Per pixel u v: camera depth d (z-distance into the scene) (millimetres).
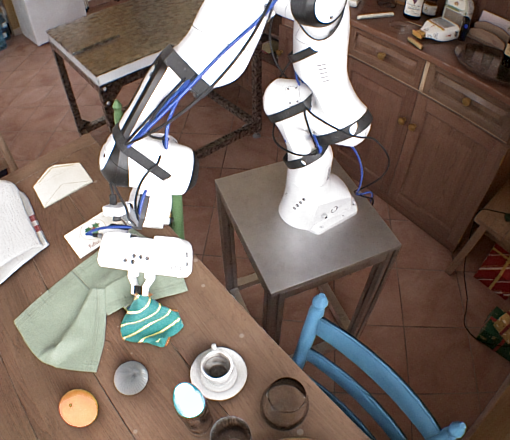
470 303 1742
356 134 845
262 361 830
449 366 1550
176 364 826
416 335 1653
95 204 1127
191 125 2618
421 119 1648
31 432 712
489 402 1425
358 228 1120
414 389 1496
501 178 1648
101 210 1112
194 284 956
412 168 1836
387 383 708
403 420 1416
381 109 1803
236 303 922
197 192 2220
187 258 785
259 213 1159
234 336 869
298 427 737
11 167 1516
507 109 1315
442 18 1658
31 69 3280
